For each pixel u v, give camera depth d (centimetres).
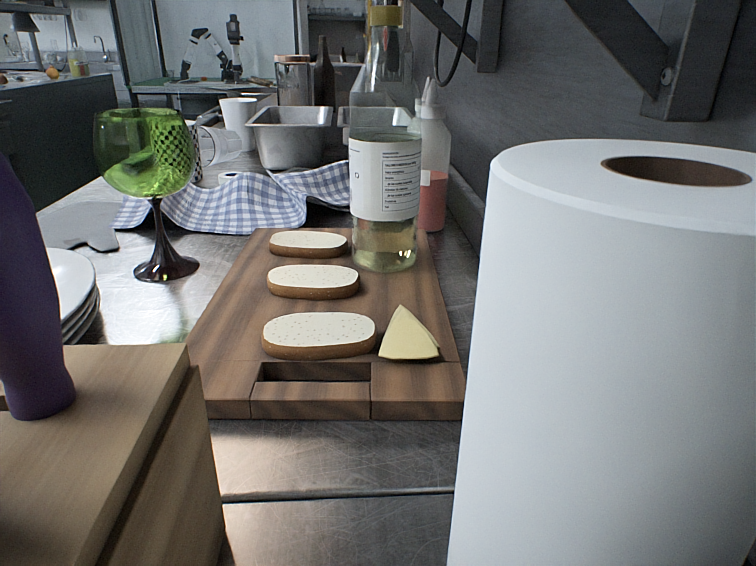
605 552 16.6
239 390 38.8
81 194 92.5
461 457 22.2
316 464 34.8
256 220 79.1
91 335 49.3
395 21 49.3
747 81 27.2
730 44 28.4
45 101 296.3
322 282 52.9
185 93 408.9
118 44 389.8
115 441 18.7
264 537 29.7
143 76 443.7
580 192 13.9
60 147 311.3
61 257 55.7
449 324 48.2
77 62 343.8
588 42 44.9
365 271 58.9
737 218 12.1
